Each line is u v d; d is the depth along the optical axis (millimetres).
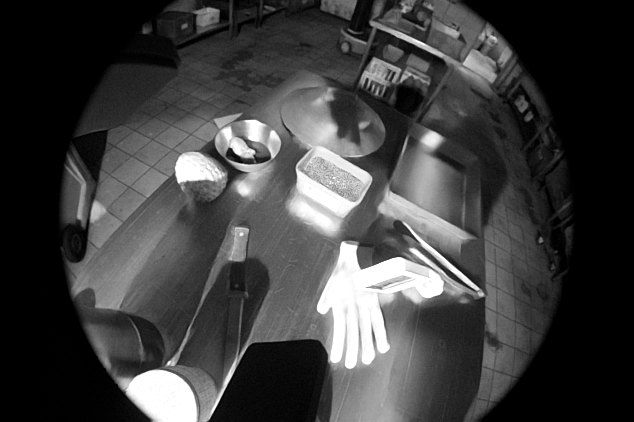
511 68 3875
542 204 2330
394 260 340
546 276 1736
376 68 2319
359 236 515
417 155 731
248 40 2712
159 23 1871
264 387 63
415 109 2116
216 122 1757
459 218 622
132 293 350
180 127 1660
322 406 331
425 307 459
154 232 413
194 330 347
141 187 1329
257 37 2816
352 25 2917
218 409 60
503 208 2060
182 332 341
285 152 602
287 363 68
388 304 445
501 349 1291
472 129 2793
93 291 331
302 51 2834
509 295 1531
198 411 197
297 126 642
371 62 2222
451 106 3010
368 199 580
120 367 193
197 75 2070
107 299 333
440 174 708
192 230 434
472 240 591
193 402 197
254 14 2769
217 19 2349
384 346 381
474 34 3775
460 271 527
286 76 2382
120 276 358
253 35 2831
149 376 197
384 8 4302
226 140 539
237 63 2333
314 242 481
